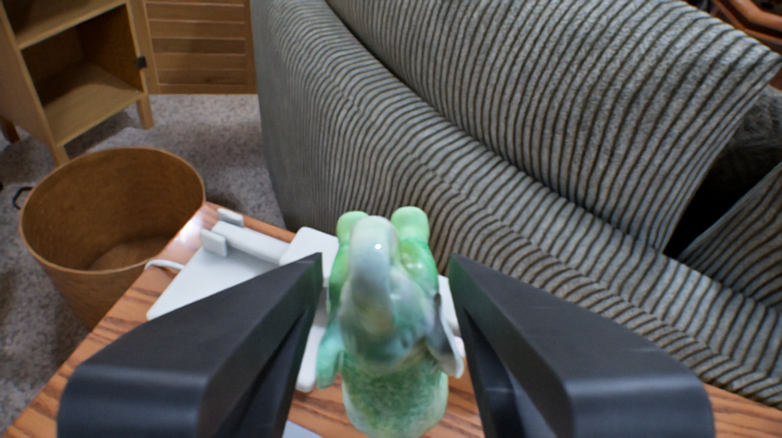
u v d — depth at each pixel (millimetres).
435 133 703
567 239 607
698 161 536
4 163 1524
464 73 646
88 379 72
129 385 71
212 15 1462
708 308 558
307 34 848
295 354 121
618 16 518
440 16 651
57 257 1178
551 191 657
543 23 559
